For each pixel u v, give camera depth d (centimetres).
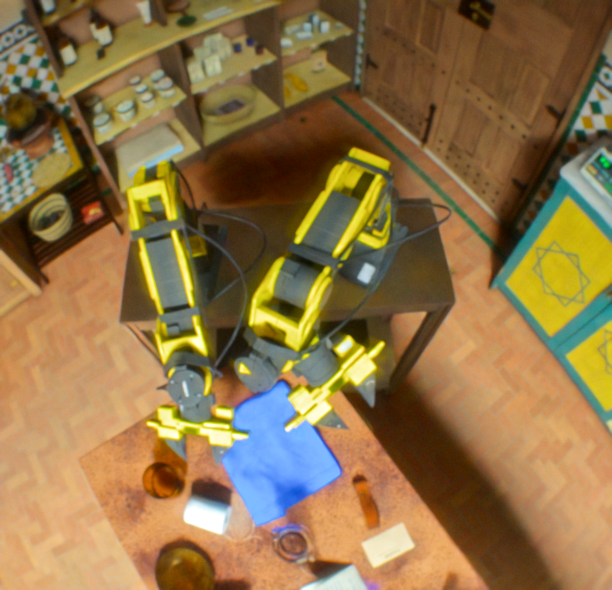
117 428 181.9
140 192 65.9
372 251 59.7
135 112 200.5
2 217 169.4
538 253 160.1
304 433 89.6
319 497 84.6
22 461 173.9
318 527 81.8
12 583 145.6
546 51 136.6
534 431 173.6
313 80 261.8
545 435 172.4
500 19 146.0
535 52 141.8
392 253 108.5
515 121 175.6
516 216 210.6
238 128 243.1
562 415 175.5
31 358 197.4
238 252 111.3
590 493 157.4
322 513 83.1
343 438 89.9
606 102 125.3
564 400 178.7
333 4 226.2
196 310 72.8
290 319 63.4
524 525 155.2
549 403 178.8
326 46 261.0
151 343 117.1
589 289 142.0
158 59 209.6
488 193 221.3
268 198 233.9
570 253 143.0
